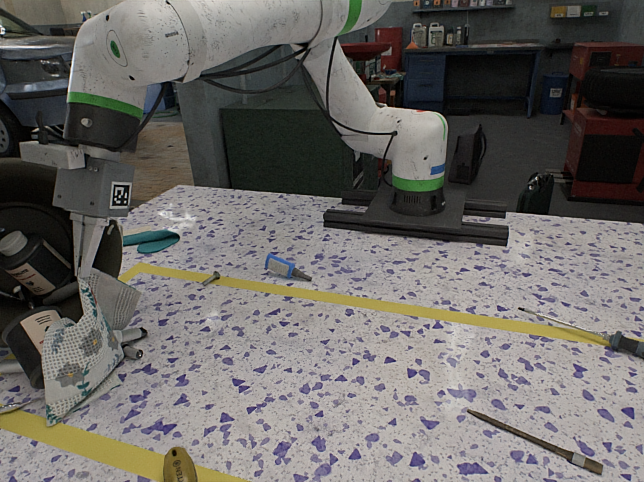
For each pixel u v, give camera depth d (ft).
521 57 19.862
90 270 2.221
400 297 2.894
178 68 1.818
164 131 19.975
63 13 26.361
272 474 1.790
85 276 2.186
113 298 2.401
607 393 2.084
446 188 11.665
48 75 13.068
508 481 1.713
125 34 1.646
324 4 2.217
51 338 2.103
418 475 1.756
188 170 14.240
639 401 2.030
